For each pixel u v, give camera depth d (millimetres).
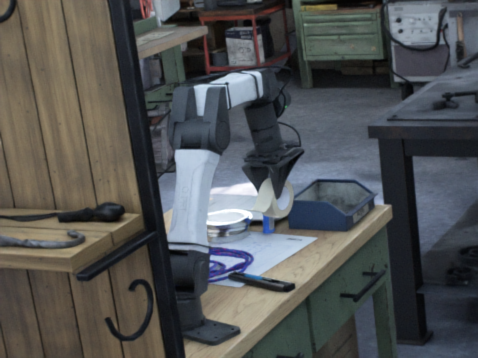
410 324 3966
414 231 3882
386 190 3832
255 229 2633
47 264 1664
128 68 1728
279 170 2393
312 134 6895
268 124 2366
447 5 5804
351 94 7829
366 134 6768
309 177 6039
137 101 1742
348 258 2520
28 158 1860
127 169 1789
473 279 3966
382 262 2703
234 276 2324
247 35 8149
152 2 6296
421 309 3974
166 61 2778
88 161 1815
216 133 2113
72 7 1730
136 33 2674
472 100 3906
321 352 2655
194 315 2096
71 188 1845
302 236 2550
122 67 1732
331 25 7818
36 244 1690
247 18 8083
